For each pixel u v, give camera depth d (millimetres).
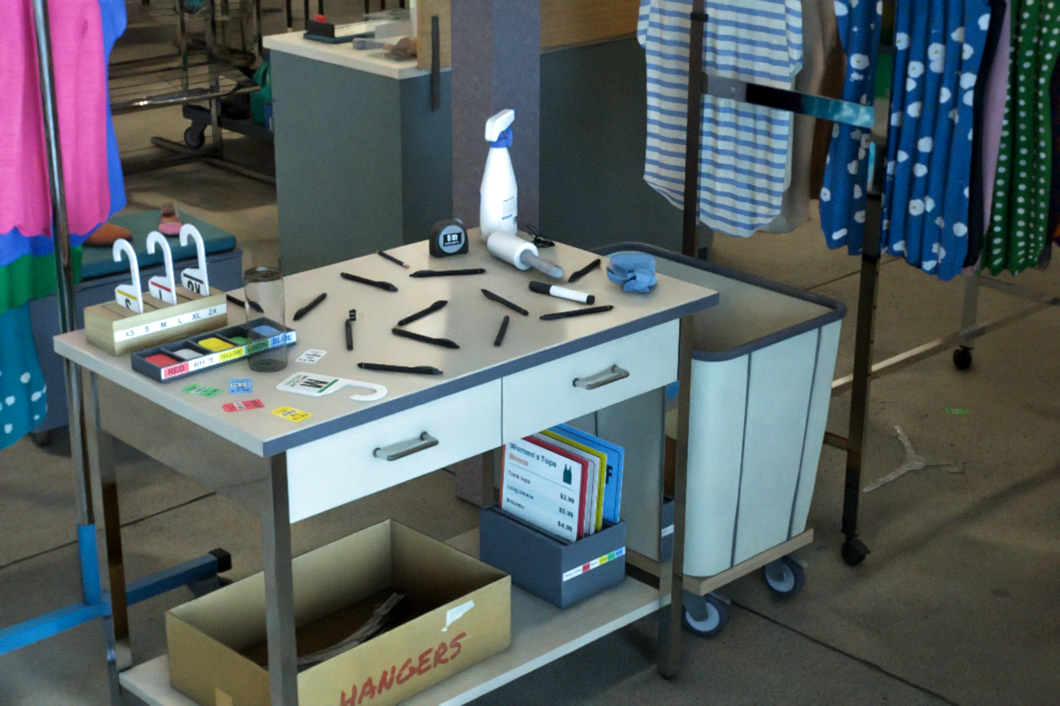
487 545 3511
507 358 2876
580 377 3054
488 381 2846
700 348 3888
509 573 3481
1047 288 5763
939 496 4273
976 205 3612
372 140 4919
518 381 2948
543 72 5135
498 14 3753
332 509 4187
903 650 3587
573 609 3389
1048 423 4702
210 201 6681
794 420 3550
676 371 3234
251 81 6818
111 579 3101
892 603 3772
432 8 4755
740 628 3667
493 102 3810
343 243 5136
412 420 2801
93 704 3382
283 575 2693
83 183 3273
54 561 3932
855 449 3858
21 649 3573
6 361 3715
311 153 5144
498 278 3265
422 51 4770
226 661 2963
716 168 4040
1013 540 4054
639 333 3133
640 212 5591
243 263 5966
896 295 5688
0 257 3243
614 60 5328
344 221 5107
